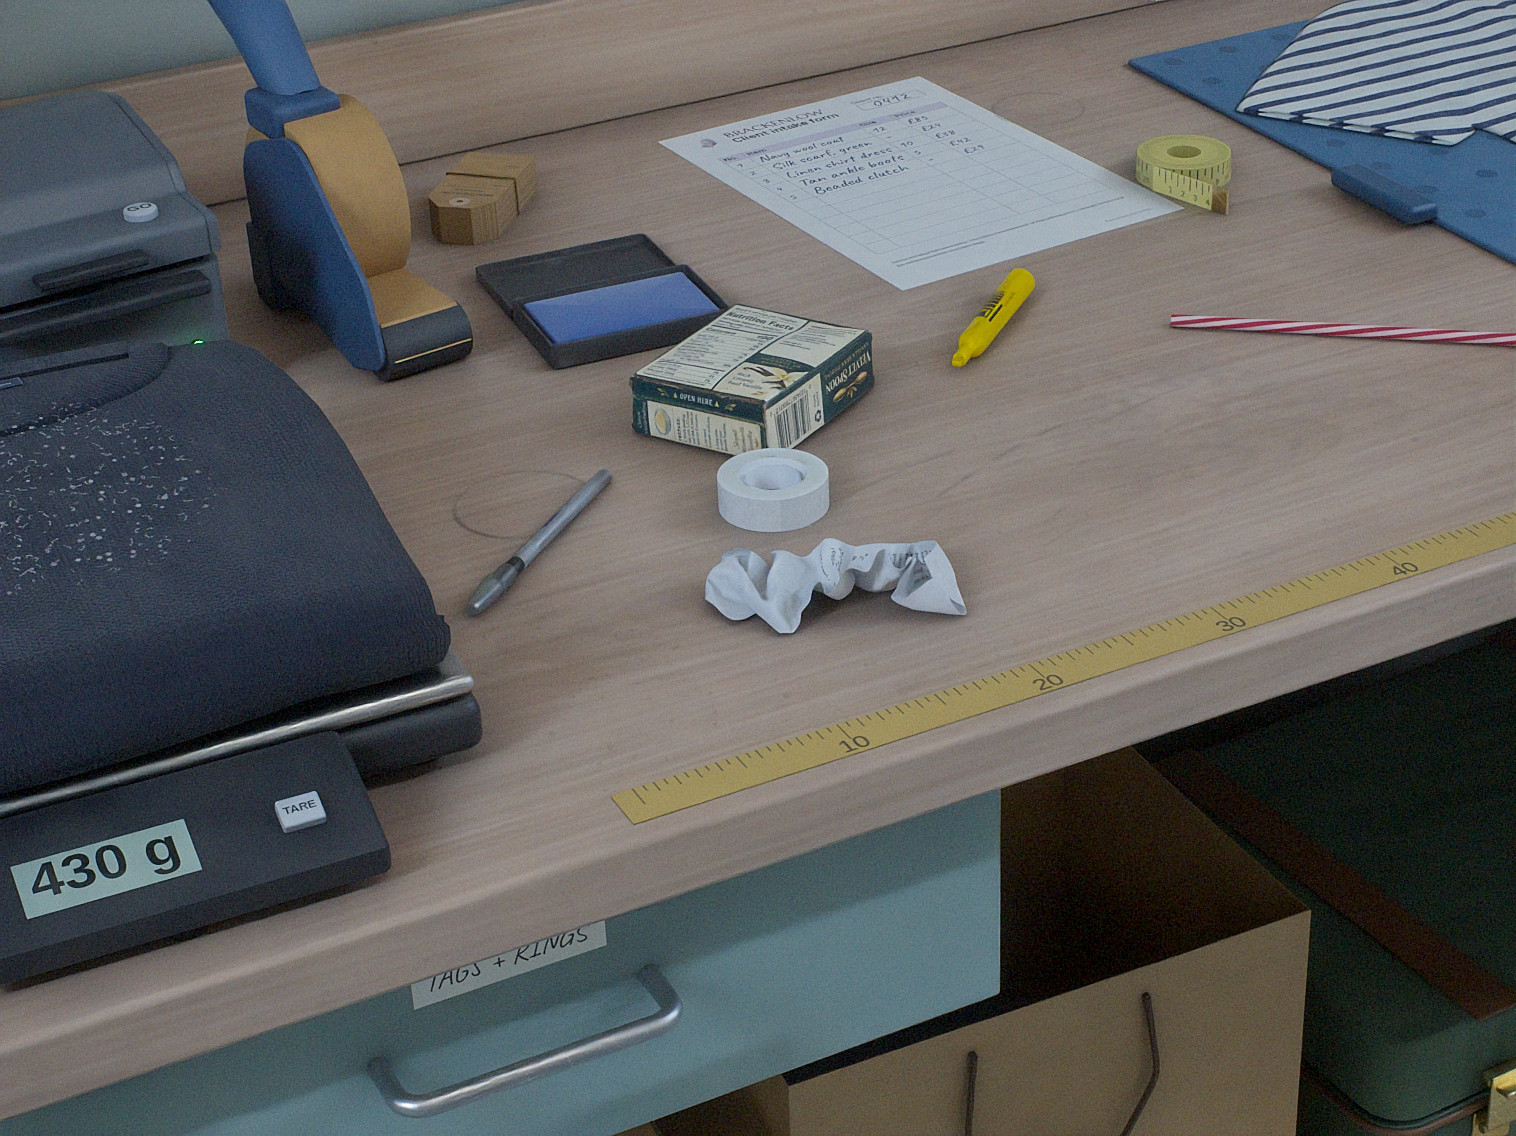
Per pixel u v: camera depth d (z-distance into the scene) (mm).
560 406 1530
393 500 1442
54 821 1129
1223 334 1577
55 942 1092
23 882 1107
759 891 1255
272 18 1590
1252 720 2488
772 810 1197
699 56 1915
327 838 1139
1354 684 2529
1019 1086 1695
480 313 1640
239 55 1787
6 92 1728
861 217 1743
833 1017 1311
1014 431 1483
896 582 1333
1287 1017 1774
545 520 1417
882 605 1331
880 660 1288
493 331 1618
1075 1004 1684
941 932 1319
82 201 1498
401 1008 1189
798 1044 1308
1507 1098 1858
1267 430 1473
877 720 1243
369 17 1816
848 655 1293
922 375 1546
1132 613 1316
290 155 1560
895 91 1935
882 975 1314
